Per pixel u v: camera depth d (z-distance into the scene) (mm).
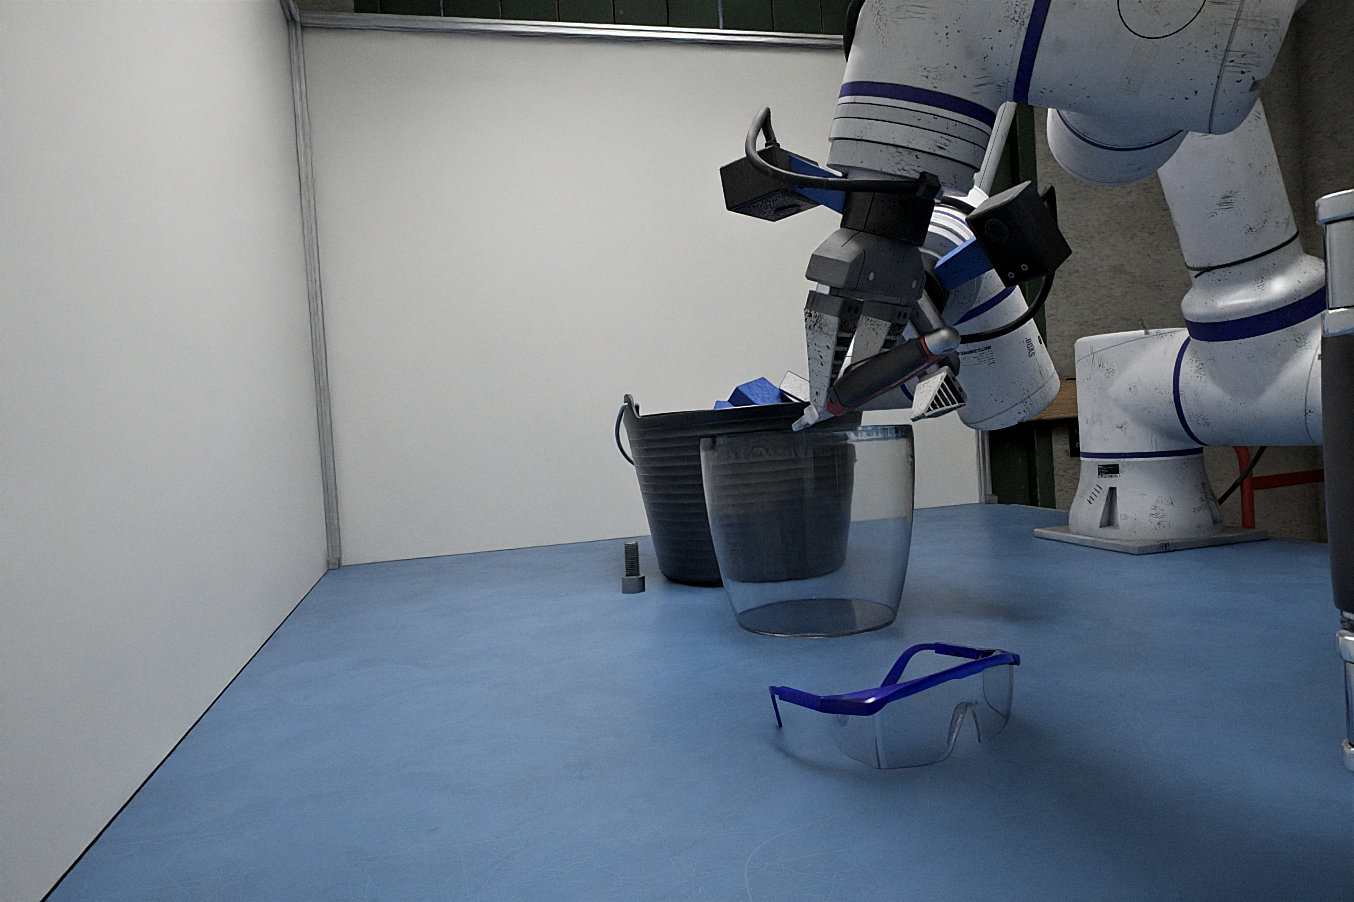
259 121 1189
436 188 1597
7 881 414
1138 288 2325
